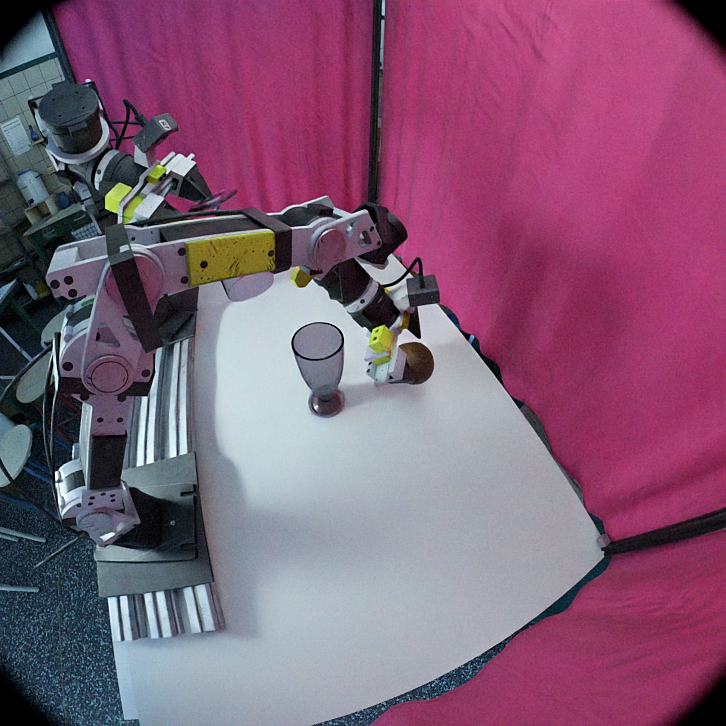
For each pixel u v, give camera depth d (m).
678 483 0.252
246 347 0.670
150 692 0.210
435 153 0.593
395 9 0.426
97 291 0.143
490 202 0.504
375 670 0.277
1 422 0.832
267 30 0.447
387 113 0.683
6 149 1.069
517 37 0.262
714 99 0.109
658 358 0.267
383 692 0.254
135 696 0.200
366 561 0.389
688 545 0.214
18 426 0.742
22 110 0.967
